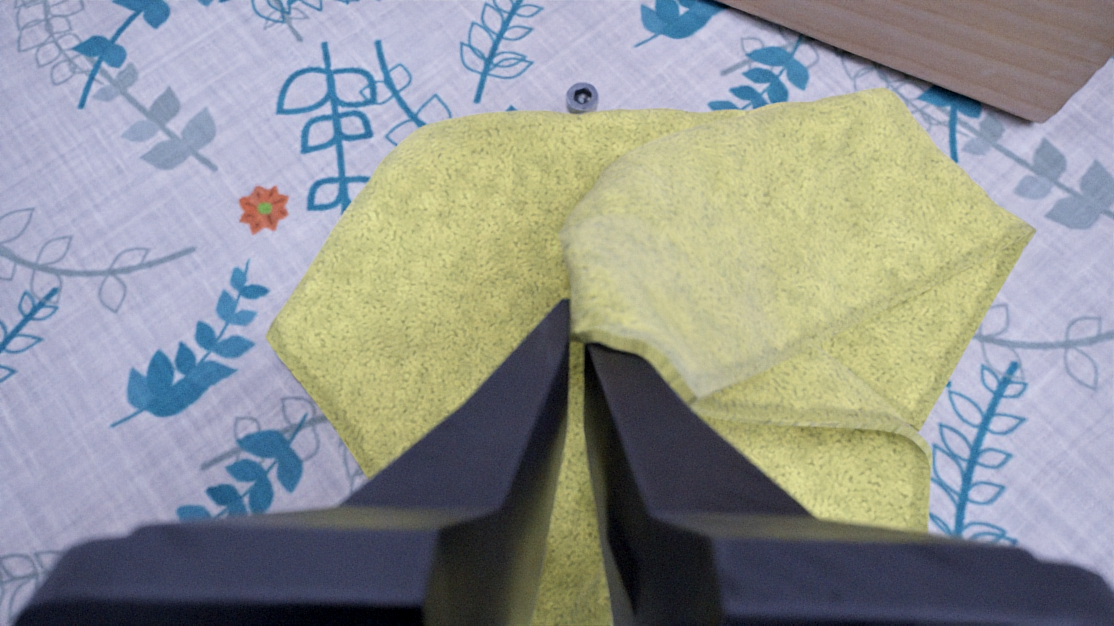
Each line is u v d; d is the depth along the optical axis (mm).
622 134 210
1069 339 201
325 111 233
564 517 188
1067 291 206
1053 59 199
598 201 151
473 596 66
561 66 235
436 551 52
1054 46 195
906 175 202
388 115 232
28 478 199
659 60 235
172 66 240
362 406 199
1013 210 214
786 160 191
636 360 103
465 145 209
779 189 188
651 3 242
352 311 202
